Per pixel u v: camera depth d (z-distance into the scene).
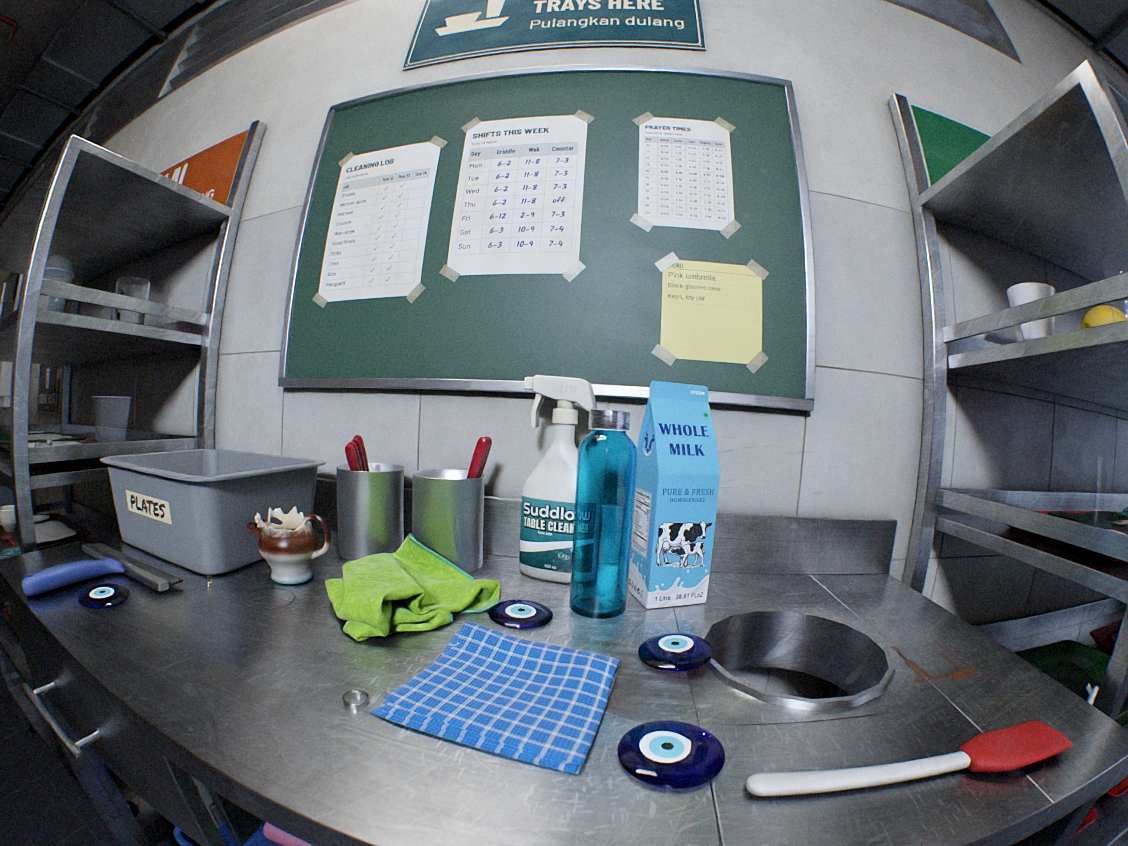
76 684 0.199
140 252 0.749
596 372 0.642
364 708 0.267
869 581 0.572
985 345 0.558
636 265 0.627
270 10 0.727
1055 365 0.373
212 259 0.741
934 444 0.566
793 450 0.628
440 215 0.658
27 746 0.428
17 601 0.213
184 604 0.344
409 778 0.207
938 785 0.169
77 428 0.834
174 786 0.182
